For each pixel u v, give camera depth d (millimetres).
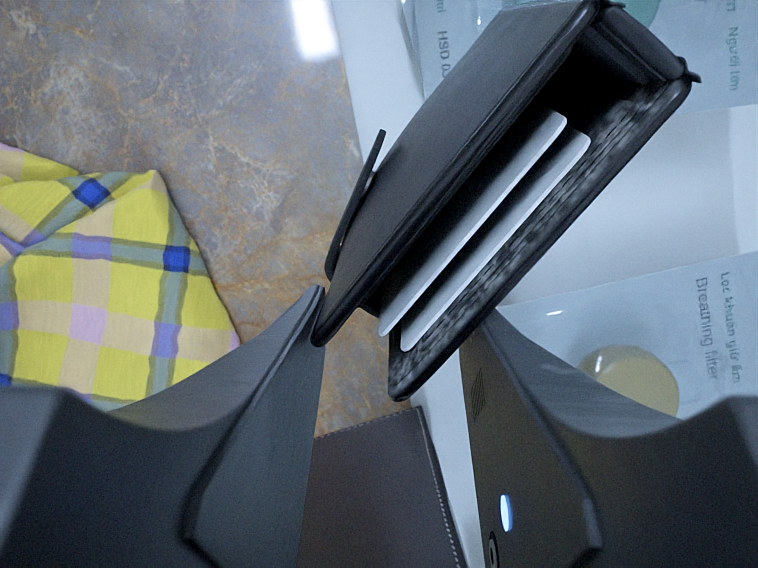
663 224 368
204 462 68
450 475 386
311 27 346
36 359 355
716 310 342
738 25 288
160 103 350
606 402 84
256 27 346
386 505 273
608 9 100
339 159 356
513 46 122
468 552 393
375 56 352
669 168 363
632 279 336
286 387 107
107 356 350
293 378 113
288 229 361
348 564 239
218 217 359
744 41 289
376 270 116
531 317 335
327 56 349
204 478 68
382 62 352
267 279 365
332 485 308
